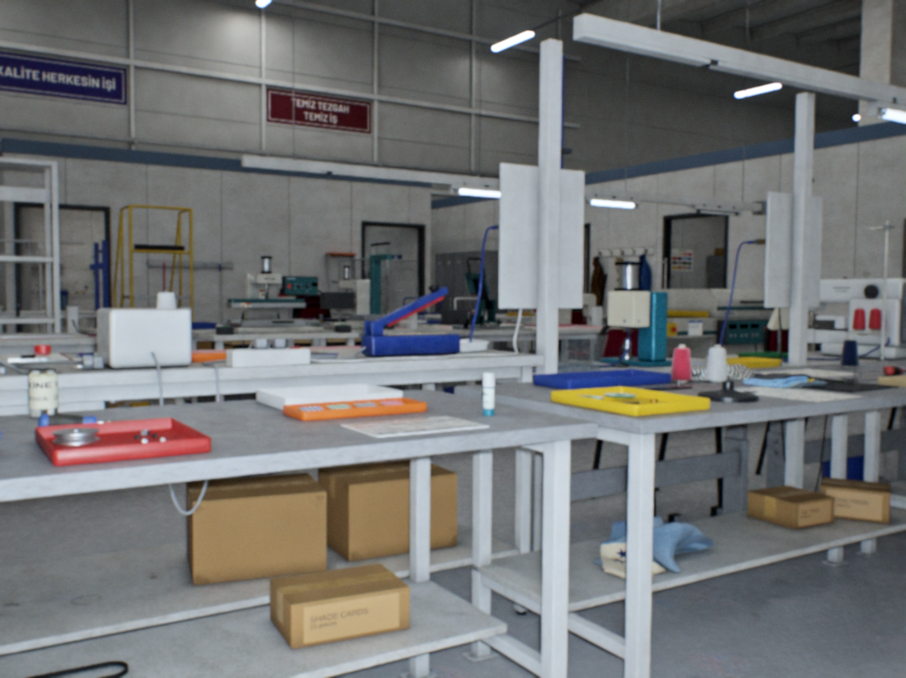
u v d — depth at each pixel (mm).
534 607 2218
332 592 1923
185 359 2201
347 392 2192
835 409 2161
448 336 2713
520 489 2751
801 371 3008
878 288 3926
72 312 5274
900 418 4295
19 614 2173
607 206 12788
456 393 2433
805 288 3449
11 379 1928
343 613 1896
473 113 17603
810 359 3762
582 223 2881
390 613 1946
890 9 13012
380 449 1508
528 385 2484
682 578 2346
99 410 1897
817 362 3688
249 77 15088
